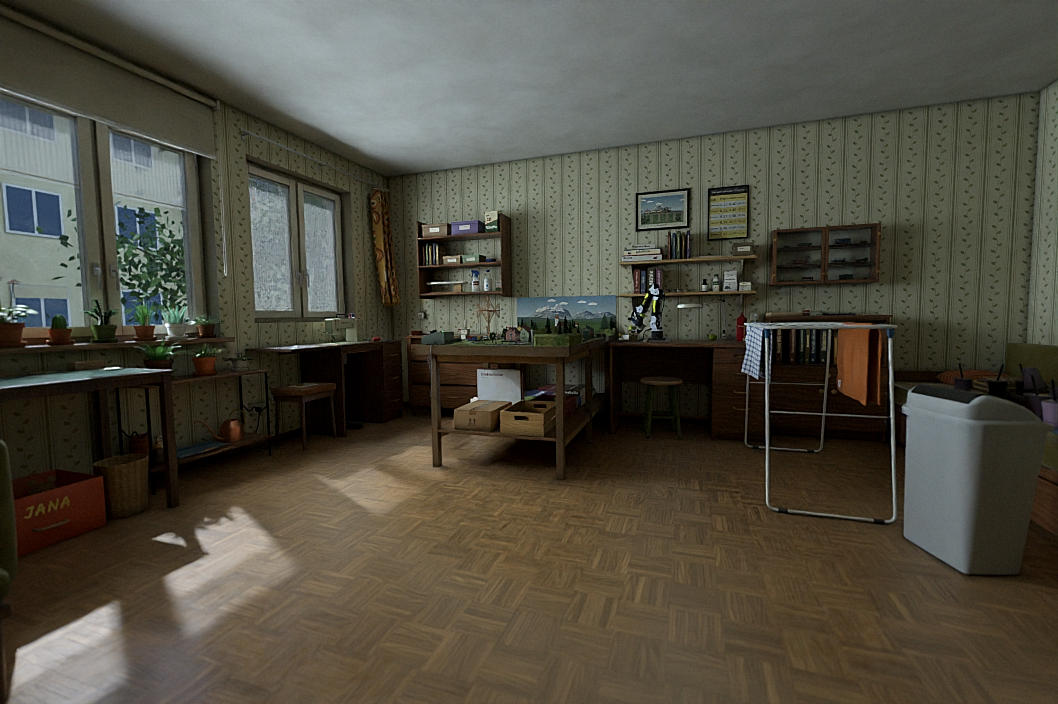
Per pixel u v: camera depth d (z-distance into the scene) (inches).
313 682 47.74
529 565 69.75
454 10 89.50
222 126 125.79
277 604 60.94
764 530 80.11
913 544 74.62
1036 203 126.44
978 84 121.20
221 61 106.06
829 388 135.85
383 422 166.14
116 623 57.49
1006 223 129.49
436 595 62.48
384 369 165.30
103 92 99.64
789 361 140.20
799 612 57.97
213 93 120.89
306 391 131.75
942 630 54.36
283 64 107.62
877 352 86.63
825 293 144.93
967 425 64.17
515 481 105.60
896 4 89.37
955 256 133.70
